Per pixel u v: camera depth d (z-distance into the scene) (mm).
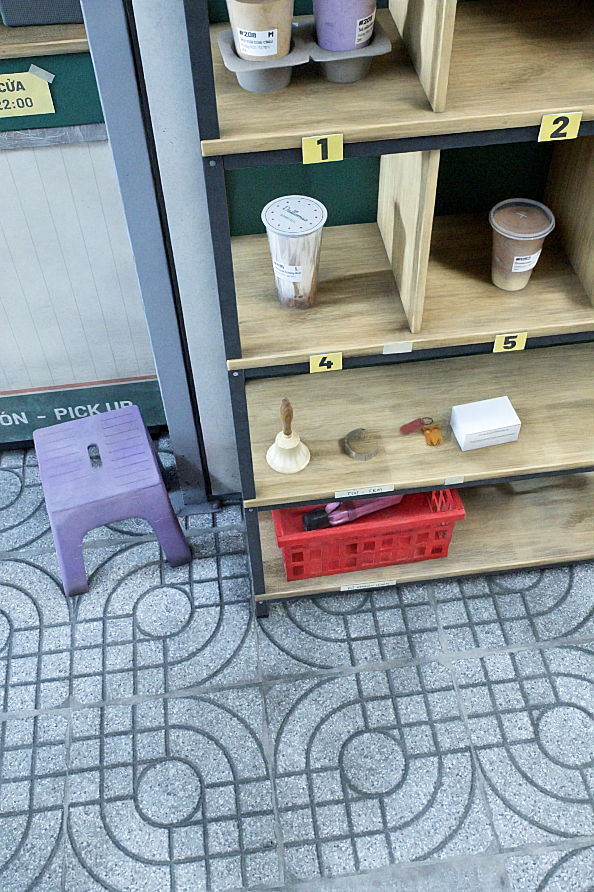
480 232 1550
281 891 1624
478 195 1560
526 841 1670
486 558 1949
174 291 1733
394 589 2019
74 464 1911
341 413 1772
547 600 1992
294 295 1406
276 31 1086
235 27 1094
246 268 1502
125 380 2083
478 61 1186
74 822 1710
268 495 1647
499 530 1994
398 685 1872
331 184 1504
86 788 1751
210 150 1087
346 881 1633
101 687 1885
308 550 1838
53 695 1876
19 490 2223
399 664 1903
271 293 1460
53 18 1471
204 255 1616
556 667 1890
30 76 1499
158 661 1920
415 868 1644
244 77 1135
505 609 1980
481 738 1796
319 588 1911
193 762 1779
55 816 1718
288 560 1857
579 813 1700
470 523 2008
